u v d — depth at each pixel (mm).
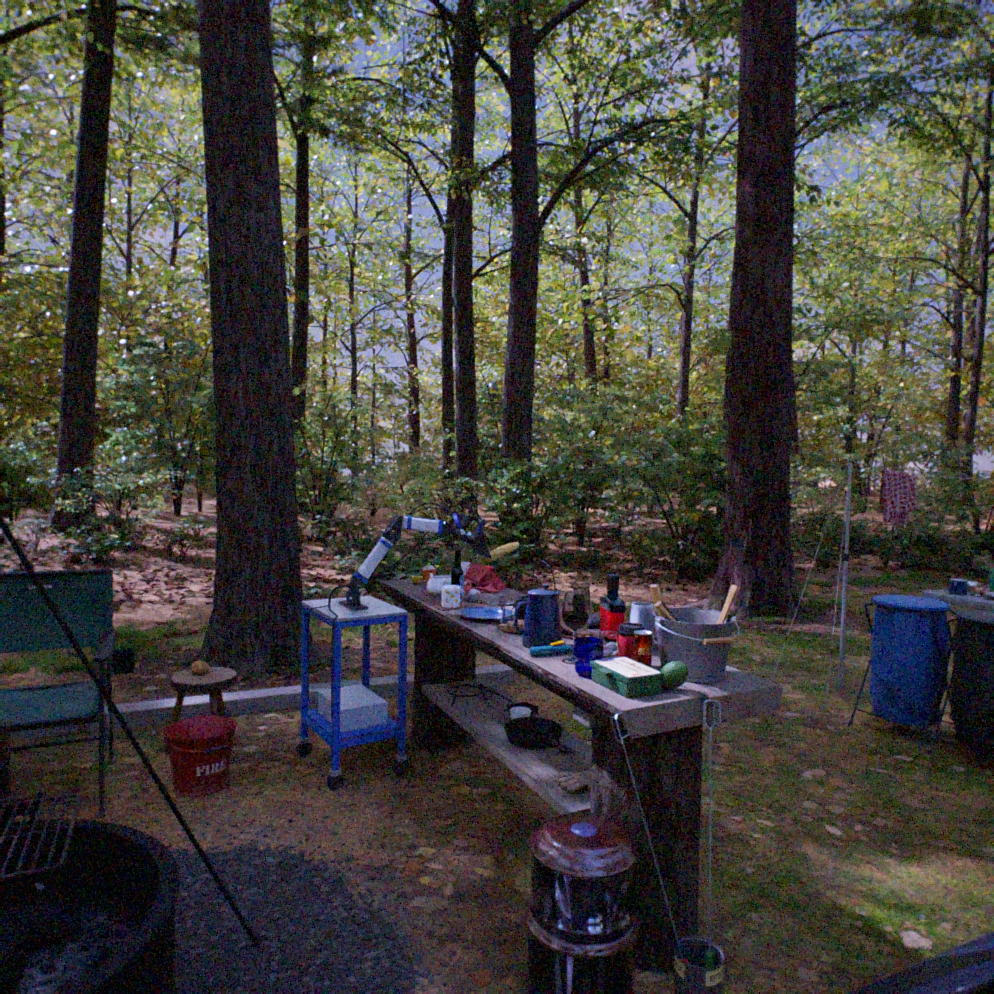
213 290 4575
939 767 3341
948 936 2098
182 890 2242
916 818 2825
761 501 6827
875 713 3798
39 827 1763
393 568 7956
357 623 2984
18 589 3024
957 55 33682
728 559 7032
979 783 3169
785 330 6744
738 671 2091
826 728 3830
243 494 4593
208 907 2164
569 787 2261
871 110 12370
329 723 3148
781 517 6844
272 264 4607
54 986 1505
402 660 3106
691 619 2155
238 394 4550
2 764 1840
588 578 9008
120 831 1749
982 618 3295
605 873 1674
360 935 2044
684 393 25532
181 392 14607
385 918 2123
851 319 28407
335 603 3255
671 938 1932
